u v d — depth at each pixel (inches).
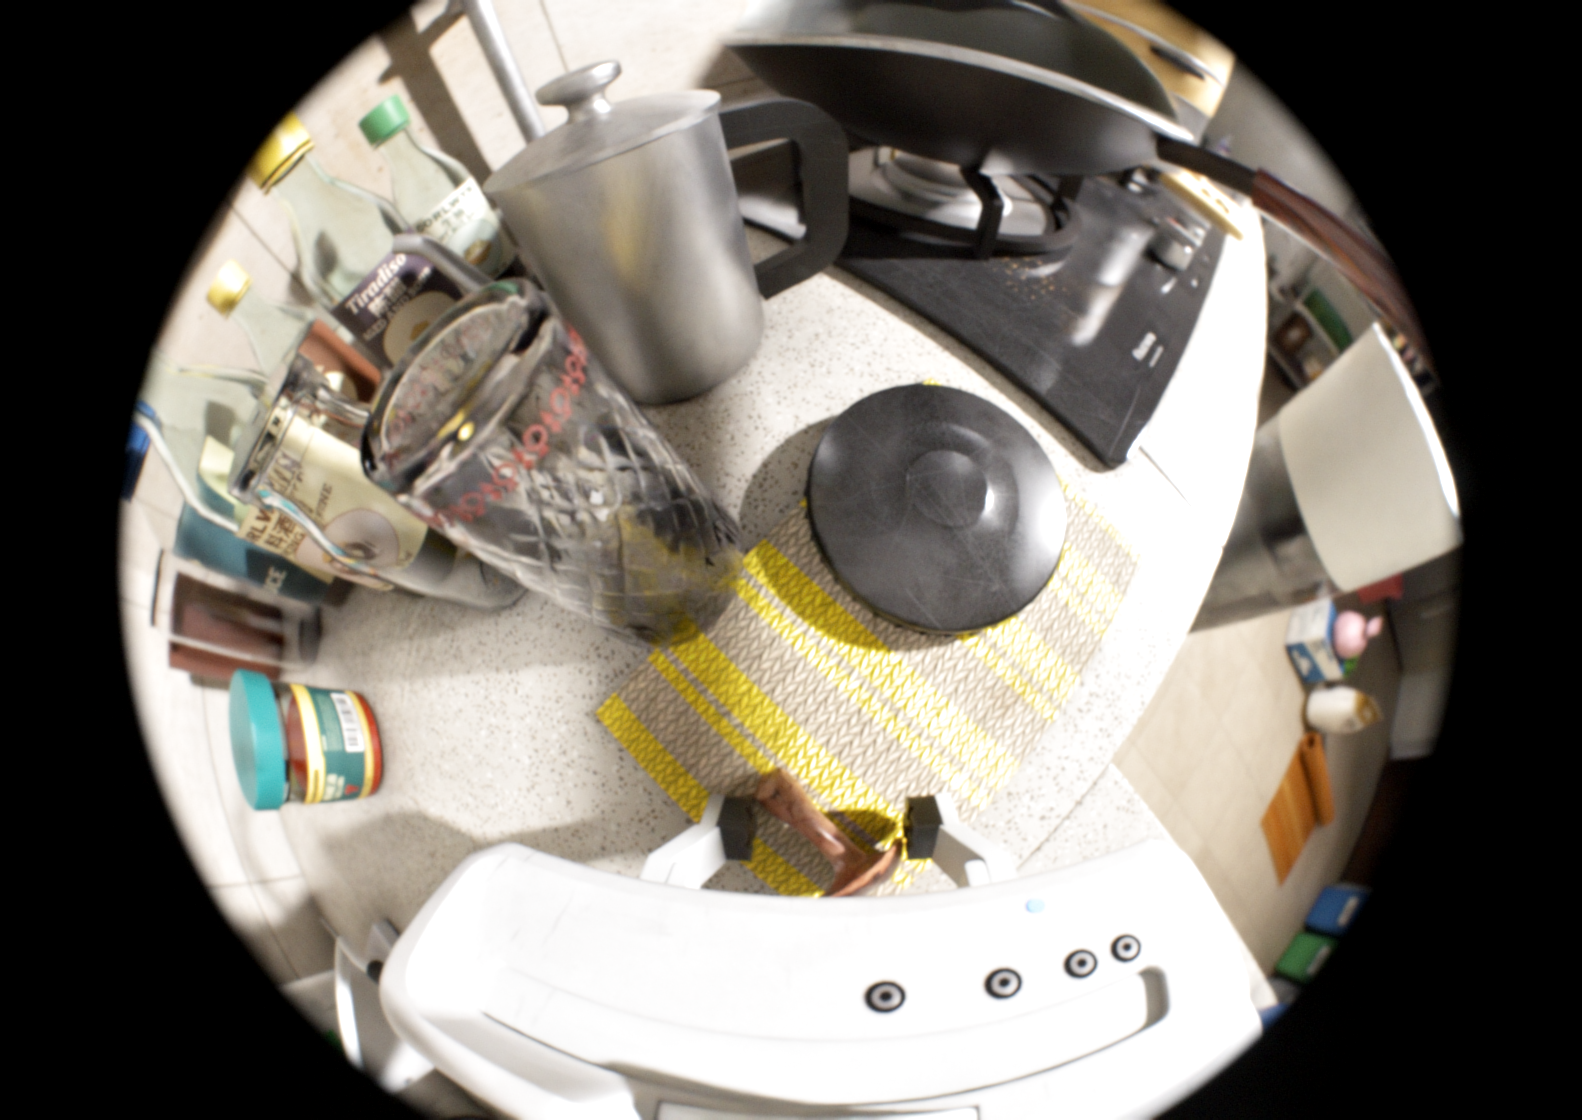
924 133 5.26
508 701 6.23
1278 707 29.27
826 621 6.16
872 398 6.61
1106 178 10.60
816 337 7.90
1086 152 4.15
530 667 6.39
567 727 6.06
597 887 2.97
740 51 4.30
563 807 5.66
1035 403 7.16
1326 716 22.13
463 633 6.65
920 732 5.60
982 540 5.73
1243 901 20.63
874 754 5.56
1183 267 7.96
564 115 7.76
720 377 7.38
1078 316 7.49
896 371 7.52
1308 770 23.35
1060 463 6.77
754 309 6.97
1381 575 4.53
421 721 6.17
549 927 2.37
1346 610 29.77
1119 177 10.07
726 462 7.18
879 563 5.79
